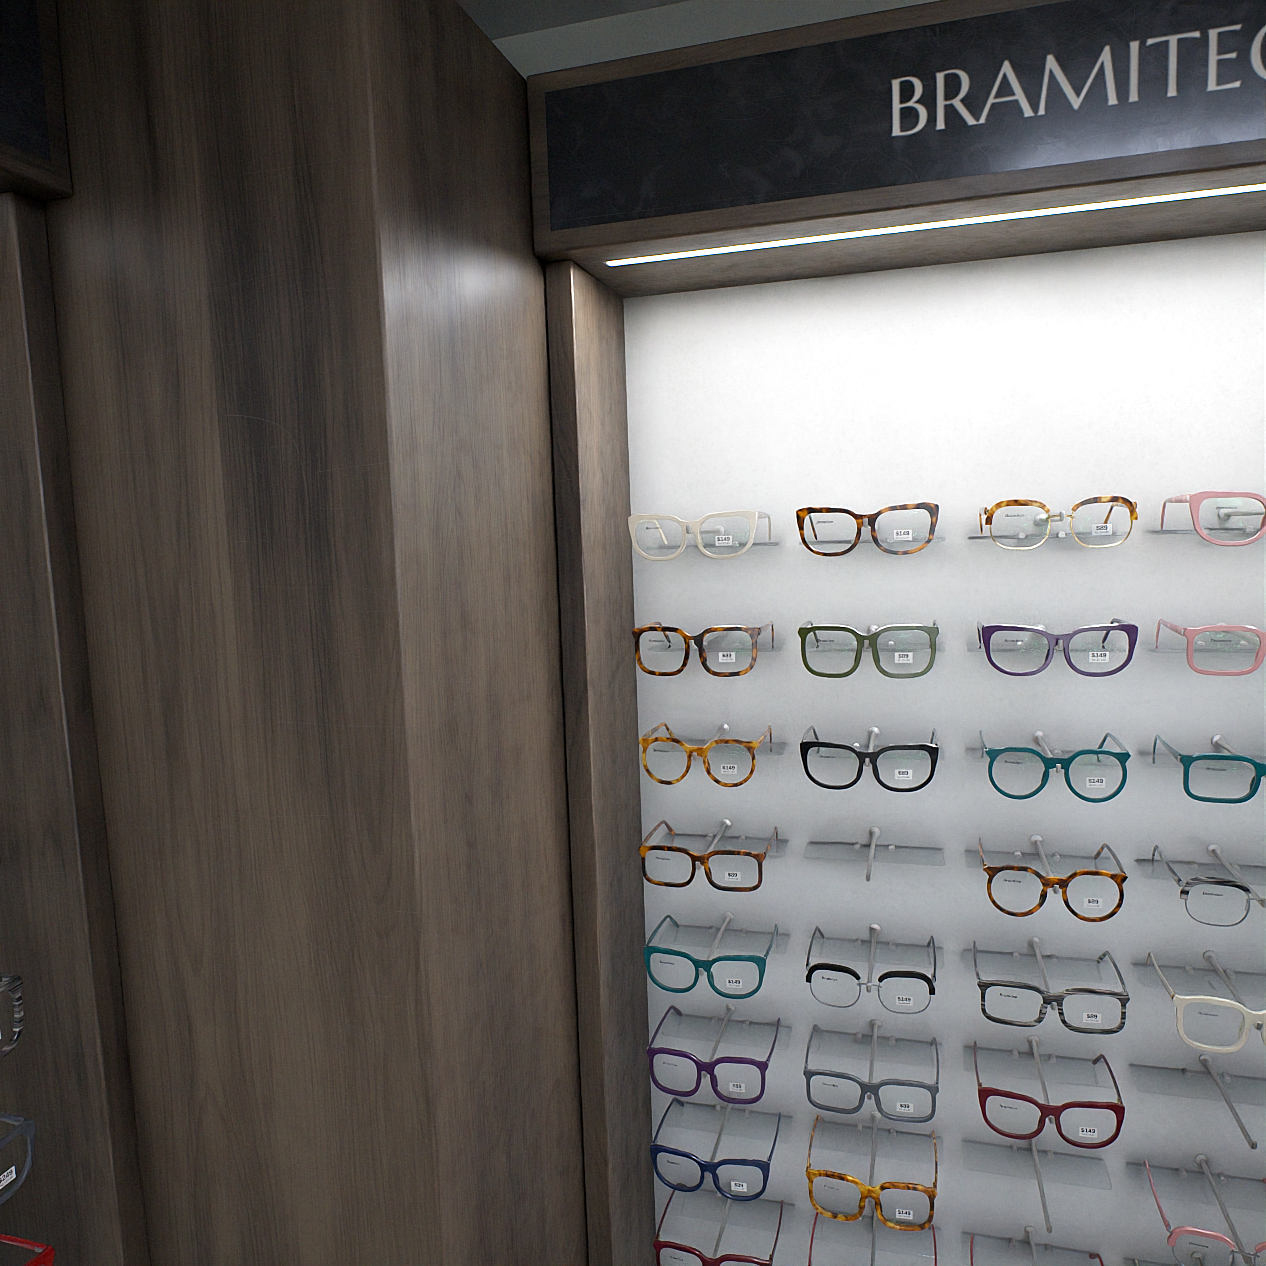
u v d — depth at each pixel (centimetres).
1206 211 88.1
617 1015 111.0
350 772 73.7
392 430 69.6
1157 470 99.7
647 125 89.9
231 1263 83.2
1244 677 99.7
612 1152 109.1
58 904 79.9
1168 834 103.6
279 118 68.9
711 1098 122.6
